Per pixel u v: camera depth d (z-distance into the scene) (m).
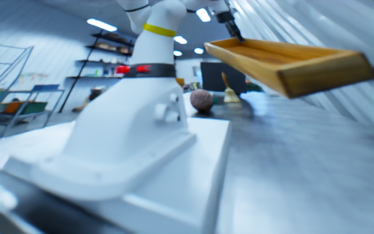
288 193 0.111
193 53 12.473
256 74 0.205
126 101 0.169
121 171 0.112
